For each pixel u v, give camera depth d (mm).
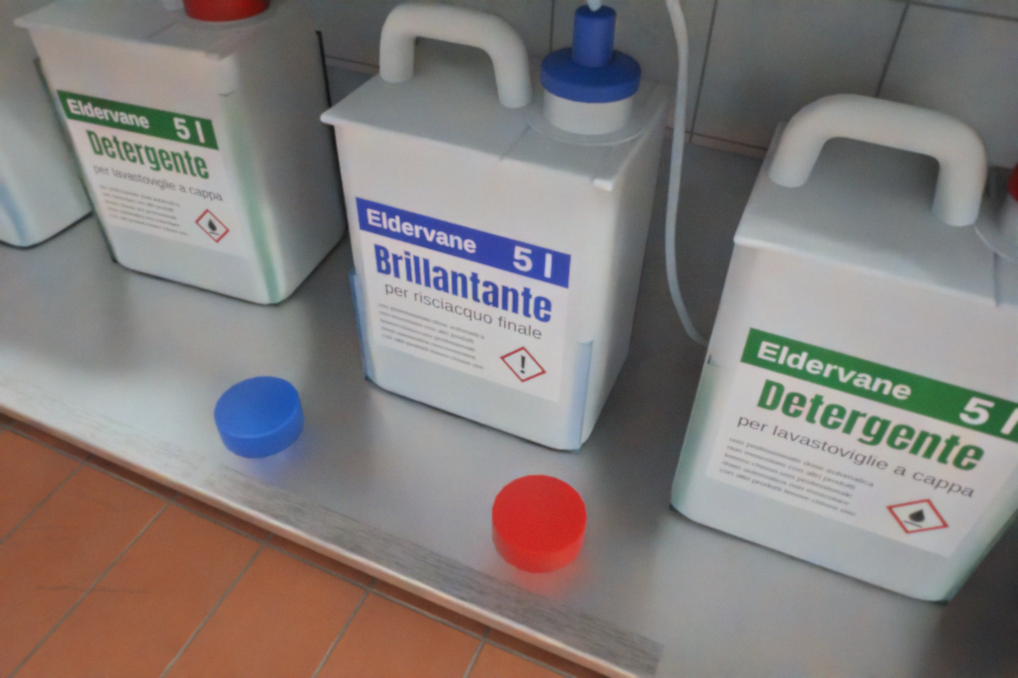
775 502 491
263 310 698
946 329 369
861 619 487
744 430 463
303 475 563
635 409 618
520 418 576
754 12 875
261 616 707
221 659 676
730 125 969
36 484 810
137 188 656
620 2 930
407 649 687
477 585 501
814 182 425
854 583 506
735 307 416
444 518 538
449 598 494
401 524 534
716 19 896
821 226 393
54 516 781
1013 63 800
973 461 409
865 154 450
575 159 438
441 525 534
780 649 472
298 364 648
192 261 694
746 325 417
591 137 455
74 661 671
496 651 688
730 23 893
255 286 687
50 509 787
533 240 465
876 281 369
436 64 531
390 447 584
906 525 456
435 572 507
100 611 706
